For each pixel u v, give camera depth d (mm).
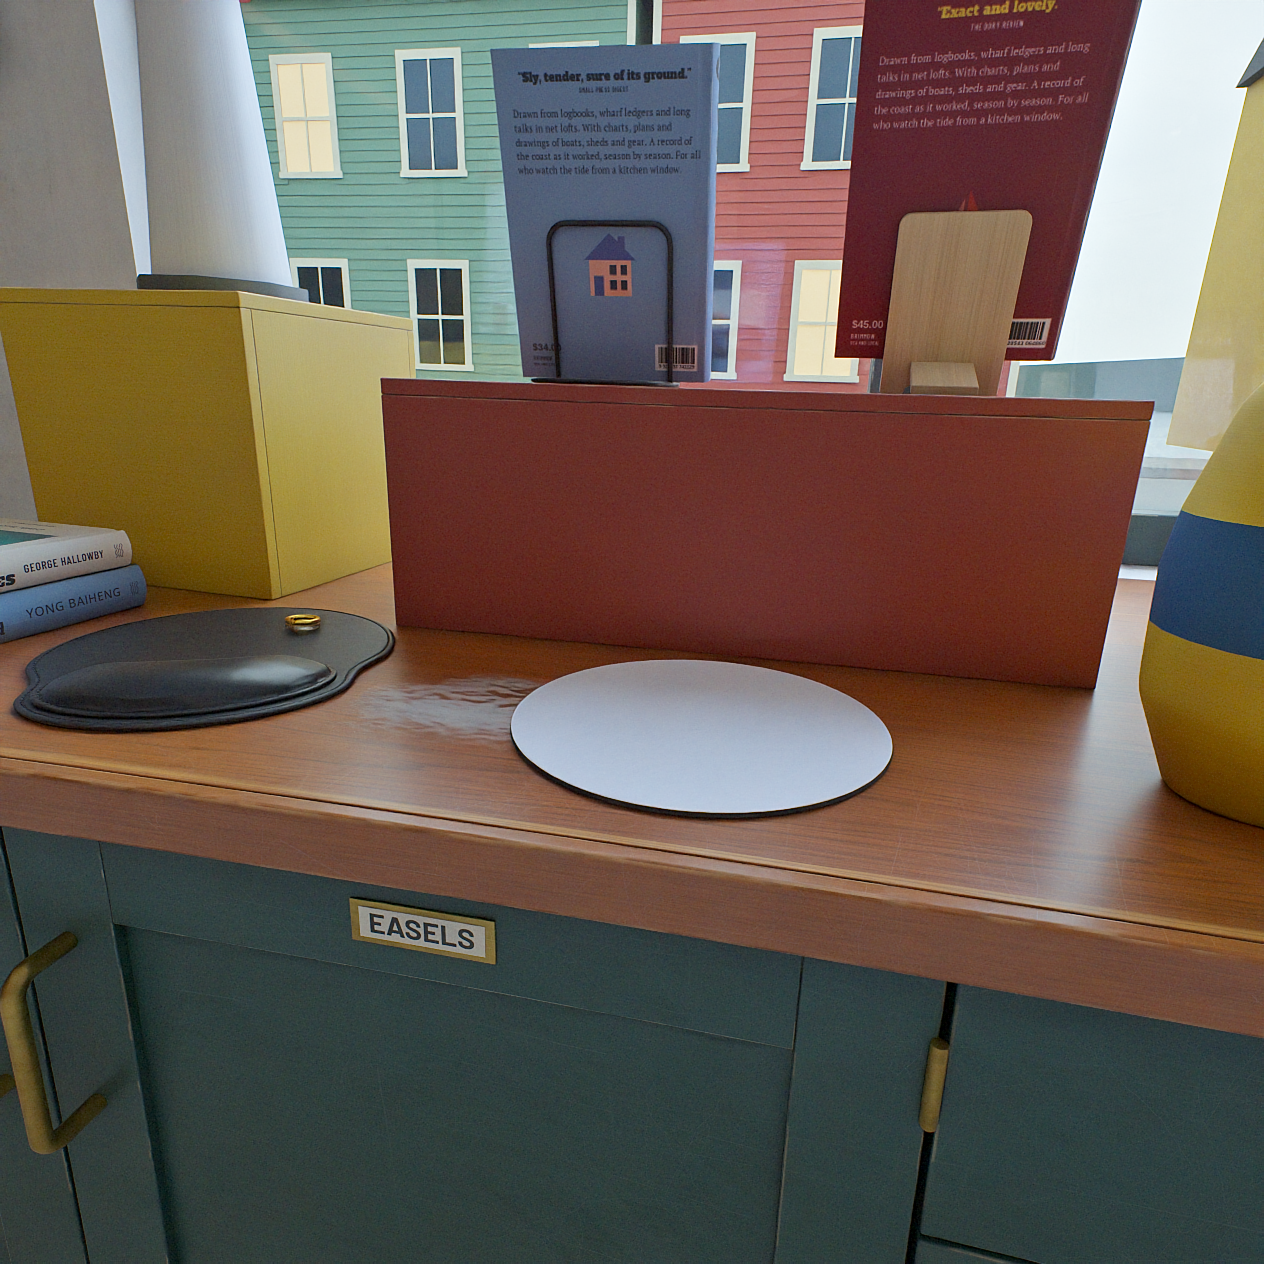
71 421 727
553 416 585
